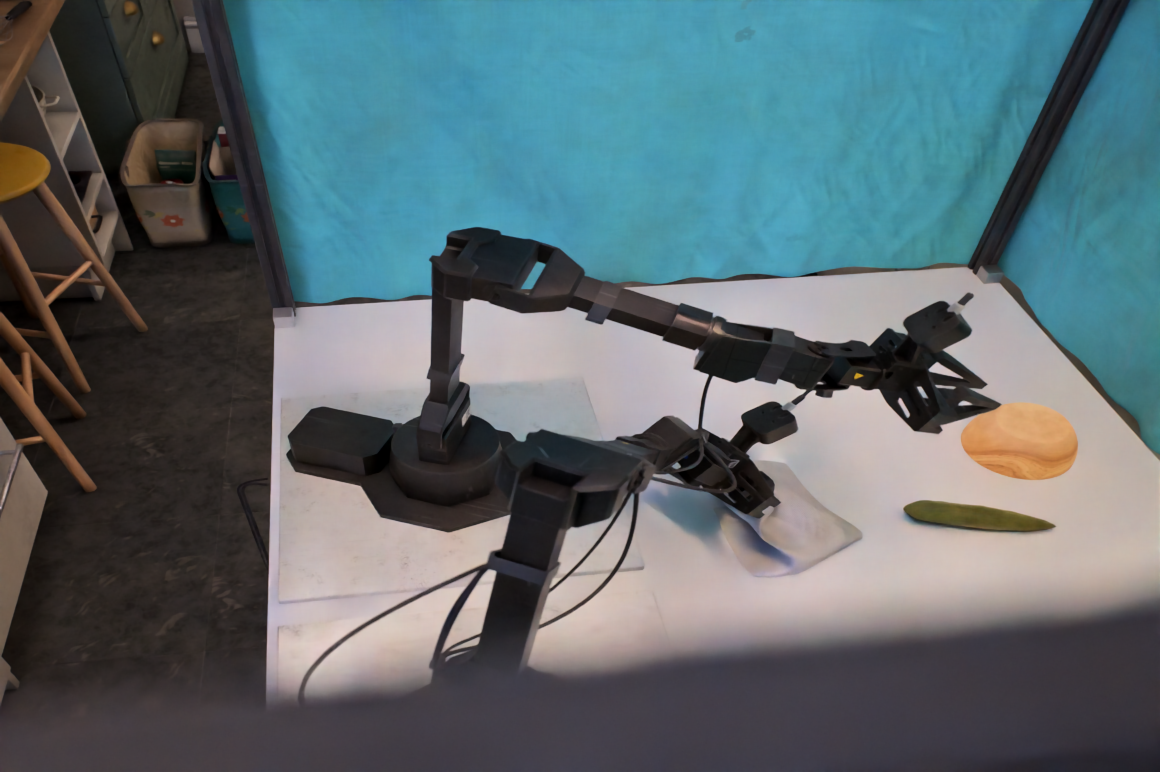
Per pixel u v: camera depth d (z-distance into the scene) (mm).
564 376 1532
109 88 3199
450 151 1460
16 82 2106
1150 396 1454
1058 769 52
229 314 2872
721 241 1672
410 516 1289
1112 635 57
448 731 51
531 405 1466
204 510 2315
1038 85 1511
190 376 2666
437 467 1262
